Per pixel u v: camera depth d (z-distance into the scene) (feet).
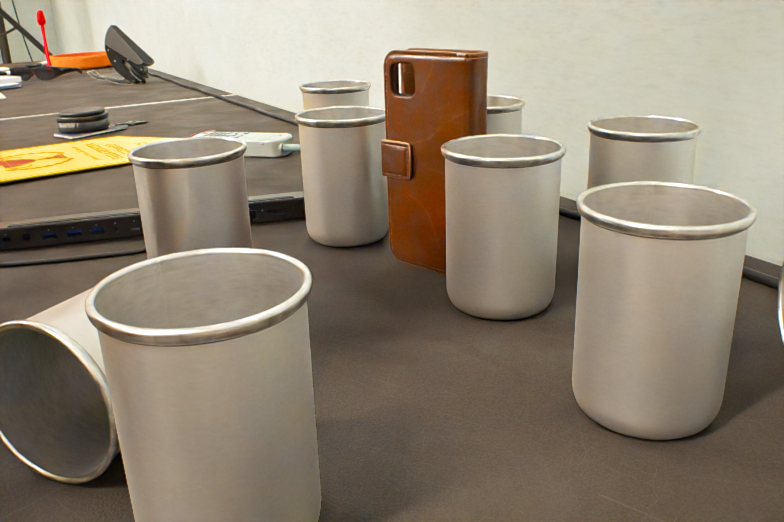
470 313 1.505
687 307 0.989
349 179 1.867
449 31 2.886
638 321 1.013
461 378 1.279
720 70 1.880
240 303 0.945
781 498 0.951
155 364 0.725
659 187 1.160
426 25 3.018
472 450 1.079
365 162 1.866
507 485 1.000
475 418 1.159
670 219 1.170
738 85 1.844
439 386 1.256
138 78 5.816
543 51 2.443
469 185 1.404
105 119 3.754
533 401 1.200
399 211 1.786
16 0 13.996
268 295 0.927
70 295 1.697
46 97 5.274
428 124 1.645
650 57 2.066
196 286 0.932
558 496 0.974
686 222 1.157
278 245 1.983
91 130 3.684
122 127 3.806
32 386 1.116
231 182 1.518
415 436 1.118
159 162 1.441
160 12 6.814
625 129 1.757
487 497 0.978
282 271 0.898
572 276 1.705
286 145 3.017
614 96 2.212
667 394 1.037
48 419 1.116
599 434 1.105
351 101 2.447
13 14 14.040
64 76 6.721
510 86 2.629
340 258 1.871
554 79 2.424
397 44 3.246
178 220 1.489
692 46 1.938
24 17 14.147
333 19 3.742
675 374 1.025
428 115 1.638
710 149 1.954
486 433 1.119
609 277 1.024
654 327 1.006
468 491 0.991
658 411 1.048
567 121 2.411
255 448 0.778
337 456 1.076
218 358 0.727
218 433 0.754
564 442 1.089
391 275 1.749
